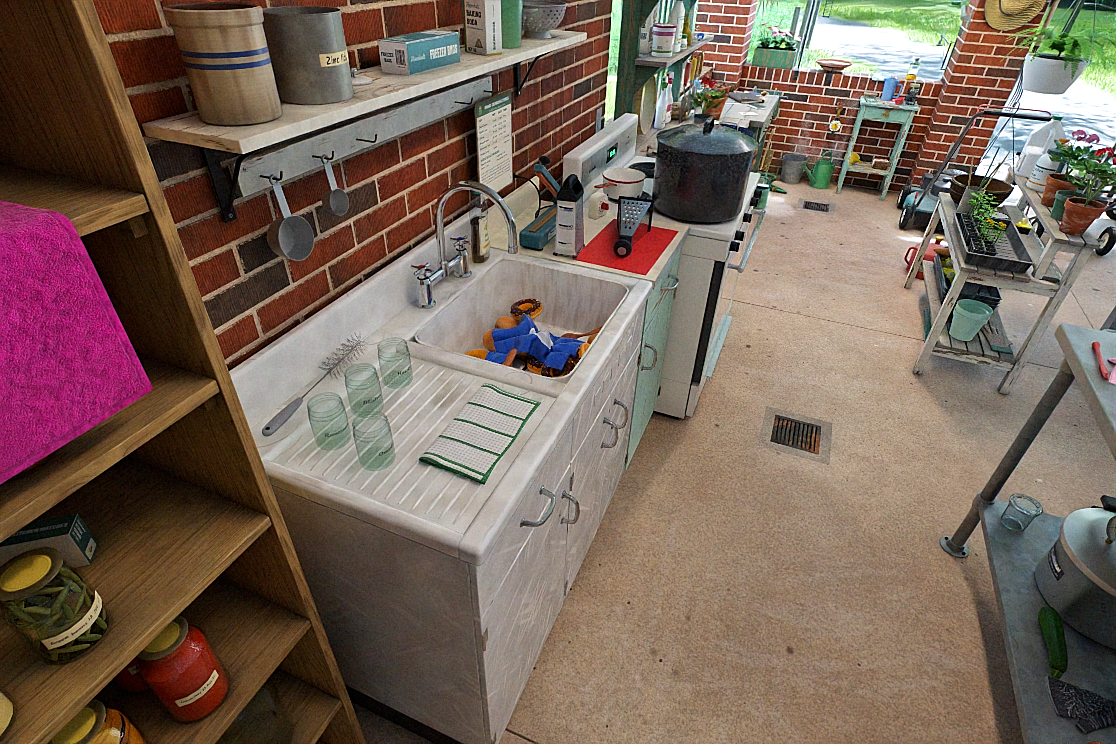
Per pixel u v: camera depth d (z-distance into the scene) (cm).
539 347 171.7
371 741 158.9
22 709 67.8
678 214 217.7
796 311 350.4
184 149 98.4
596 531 203.4
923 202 456.7
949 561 210.3
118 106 57.1
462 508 108.4
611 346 151.0
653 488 234.7
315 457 118.4
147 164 61.0
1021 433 183.2
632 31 269.2
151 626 76.2
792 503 230.2
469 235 186.1
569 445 141.0
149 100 91.4
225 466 87.9
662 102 336.9
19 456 55.7
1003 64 434.6
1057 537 187.9
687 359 247.1
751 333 329.4
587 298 185.6
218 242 108.6
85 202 59.3
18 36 56.5
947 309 279.7
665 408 265.3
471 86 169.4
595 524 198.4
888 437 262.6
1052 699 146.2
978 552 213.7
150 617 77.2
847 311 351.9
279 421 121.9
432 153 163.3
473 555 100.0
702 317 234.0
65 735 75.5
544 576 150.4
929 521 224.7
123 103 57.4
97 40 54.1
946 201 334.2
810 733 163.3
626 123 262.4
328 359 134.8
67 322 57.0
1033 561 180.3
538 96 214.5
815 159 535.9
